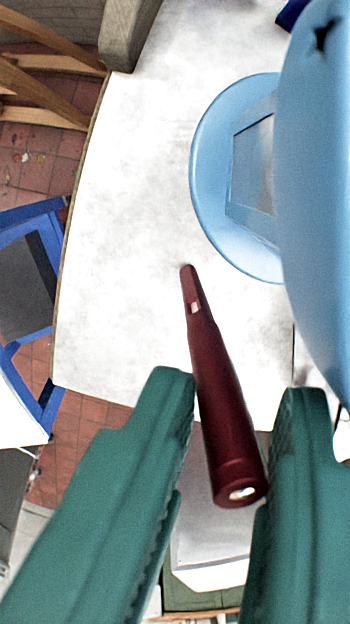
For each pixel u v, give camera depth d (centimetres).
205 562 57.2
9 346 89.5
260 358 20.7
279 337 20.1
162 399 5.8
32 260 73.2
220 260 17.4
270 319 19.4
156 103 13.4
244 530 63.7
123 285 17.7
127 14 7.9
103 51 9.7
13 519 88.3
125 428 5.1
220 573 60.5
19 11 41.7
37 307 79.2
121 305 18.3
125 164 14.7
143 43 11.3
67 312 18.2
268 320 19.4
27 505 190.2
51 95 45.8
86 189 15.1
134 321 18.8
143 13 8.5
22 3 37.5
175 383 6.3
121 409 139.0
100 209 15.7
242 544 59.8
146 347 19.7
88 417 140.8
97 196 15.4
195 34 11.5
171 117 13.8
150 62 12.2
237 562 55.7
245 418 6.3
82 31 60.6
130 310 18.4
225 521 68.0
